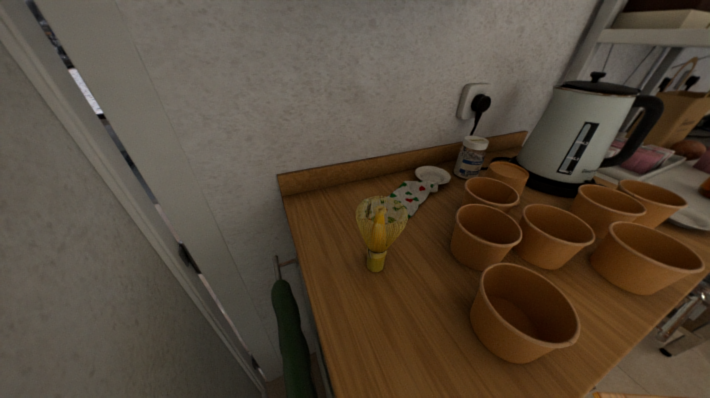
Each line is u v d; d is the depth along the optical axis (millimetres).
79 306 209
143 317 295
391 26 394
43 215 201
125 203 323
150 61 293
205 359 445
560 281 326
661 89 925
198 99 335
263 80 357
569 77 641
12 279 163
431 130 562
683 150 729
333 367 232
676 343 1008
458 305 291
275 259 483
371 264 319
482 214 369
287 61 357
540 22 525
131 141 326
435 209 454
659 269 282
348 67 400
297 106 399
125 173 330
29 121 214
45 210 204
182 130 347
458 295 303
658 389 946
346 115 447
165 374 306
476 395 218
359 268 332
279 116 396
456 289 310
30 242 183
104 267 254
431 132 566
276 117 394
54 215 211
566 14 545
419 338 257
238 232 486
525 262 352
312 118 422
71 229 225
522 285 273
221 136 374
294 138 428
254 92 361
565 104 460
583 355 249
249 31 319
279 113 393
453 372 232
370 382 223
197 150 370
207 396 407
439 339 257
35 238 188
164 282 375
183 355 367
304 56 363
